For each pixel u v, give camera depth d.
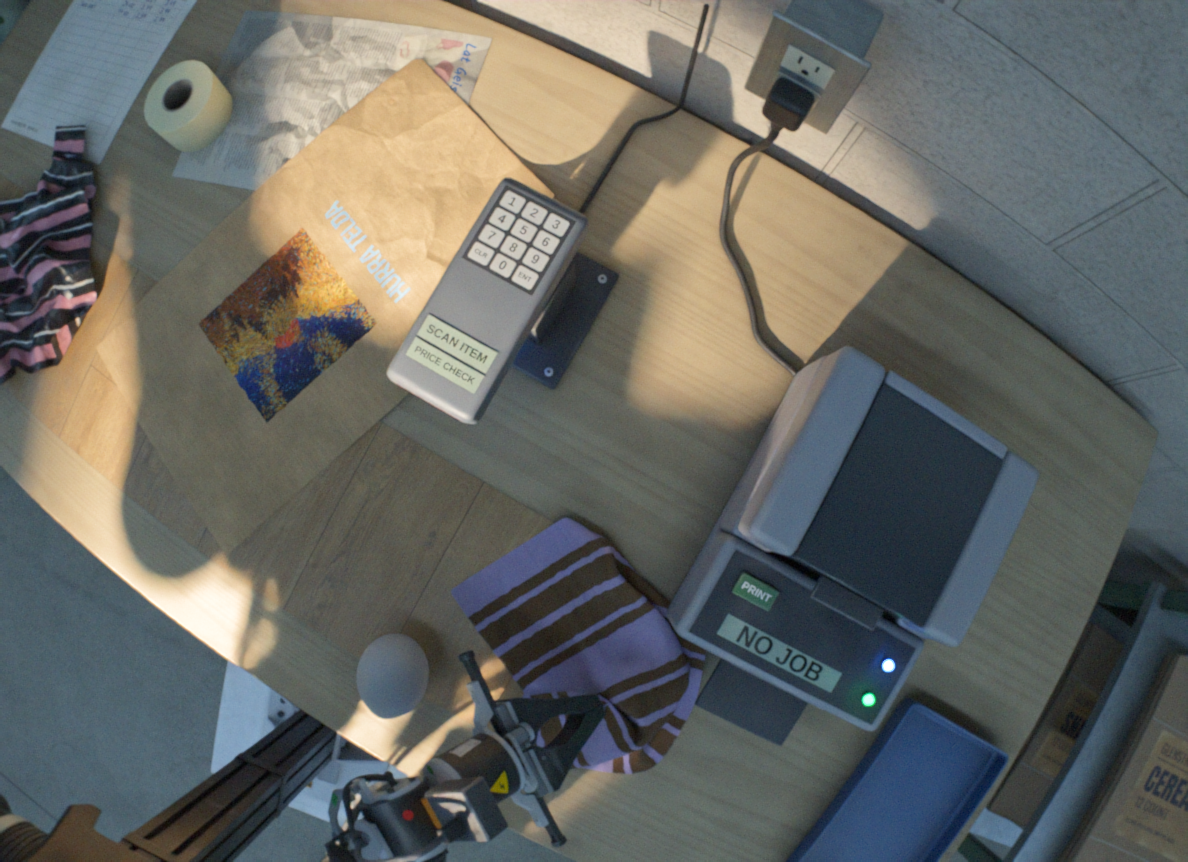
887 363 0.753
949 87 0.531
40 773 1.580
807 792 0.720
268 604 0.735
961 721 0.725
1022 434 0.748
